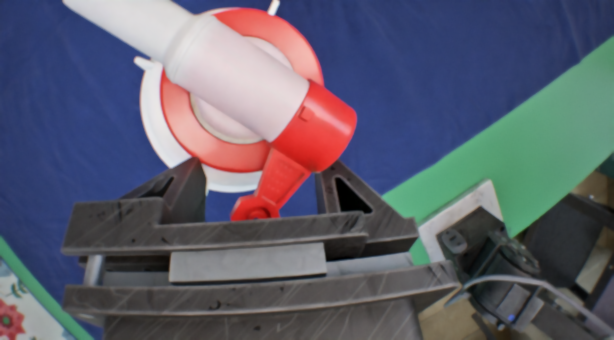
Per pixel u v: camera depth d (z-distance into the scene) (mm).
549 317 282
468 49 410
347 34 390
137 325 66
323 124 109
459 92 429
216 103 106
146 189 101
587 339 239
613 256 845
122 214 80
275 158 123
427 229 480
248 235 78
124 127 396
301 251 78
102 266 77
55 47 348
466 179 477
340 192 127
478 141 458
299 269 75
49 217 425
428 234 483
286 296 69
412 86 420
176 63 95
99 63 365
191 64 95
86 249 73
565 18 398
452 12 391
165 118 122
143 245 75
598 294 865
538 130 464
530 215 518
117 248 74
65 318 493
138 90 385
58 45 348
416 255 513
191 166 118
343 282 71
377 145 443
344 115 113
